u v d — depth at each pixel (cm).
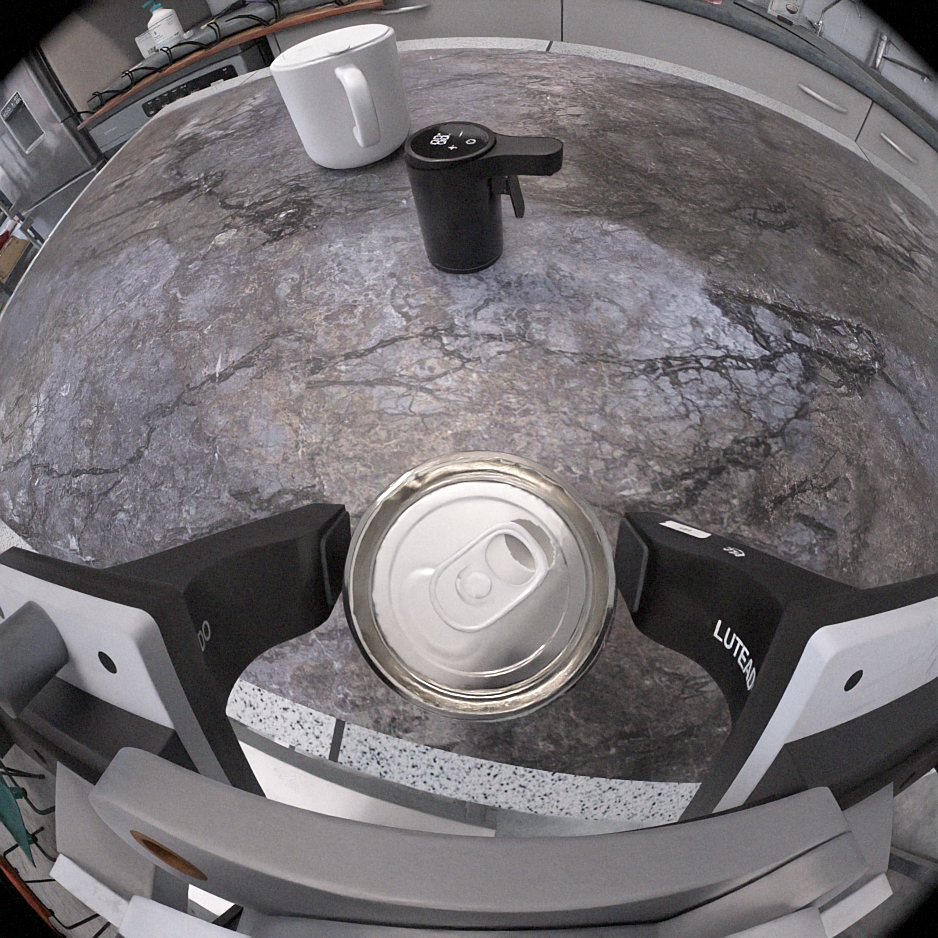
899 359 19.9
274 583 8.2
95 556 20.3
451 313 22.4
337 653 18.1
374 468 20.3
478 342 21.7
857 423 19.0
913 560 16.4
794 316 21.2
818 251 22.7
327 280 23.9
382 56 18.2
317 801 44.0
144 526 20.5
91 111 49.9
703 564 7.7
